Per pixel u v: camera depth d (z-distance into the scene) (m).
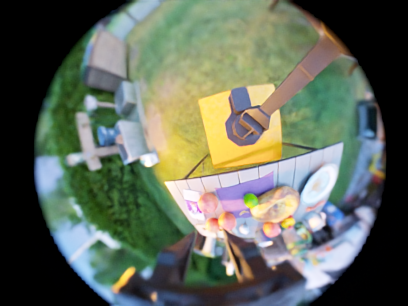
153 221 1.389
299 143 0.661
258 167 0.229
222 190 0.282
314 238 0.541
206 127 0.397
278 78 0.501
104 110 0.790
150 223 1.318
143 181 1.593
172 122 0.963
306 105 0.494
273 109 0.150
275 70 0.460
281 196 0.186
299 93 0.481
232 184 0.265
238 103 0.280
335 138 0.434
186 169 1.147
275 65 0.448
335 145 0.116
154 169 1.362
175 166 1.186
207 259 2.452
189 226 1.869
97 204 0.546
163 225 1.594
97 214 0.468
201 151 1.002
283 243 0.594
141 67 0.737
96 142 0.683
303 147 0.295
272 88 0.253
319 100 0.396
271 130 0.322
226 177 0.261
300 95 0.483
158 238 1.293
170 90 0.816
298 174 0.193
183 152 1.070
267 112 0.166
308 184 0.176
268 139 0.340
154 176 1.417
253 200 0.214
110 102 0.853
